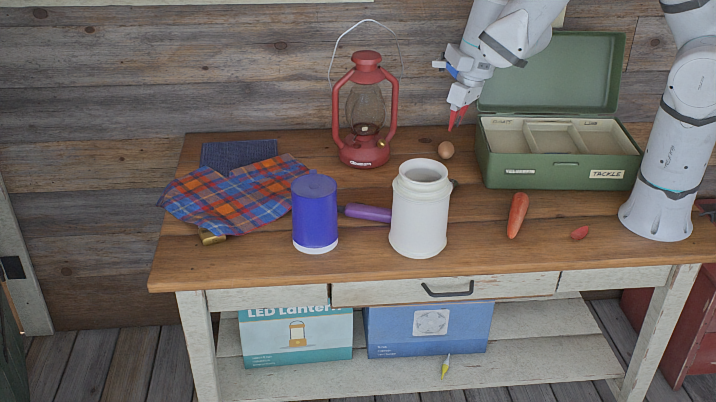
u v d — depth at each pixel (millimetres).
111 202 1926
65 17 1609
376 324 1749
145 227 1982
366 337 1840
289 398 1716
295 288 1396
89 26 1633
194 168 1644
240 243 1388
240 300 1400
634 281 1484
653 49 1816
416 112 1854
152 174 1883
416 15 1693
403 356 1831
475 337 1810
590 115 1691
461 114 1662
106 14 1615
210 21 1649
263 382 1751
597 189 1577
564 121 1691
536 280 1435
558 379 1781
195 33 1668
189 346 1441
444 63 1595
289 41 1703
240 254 1357
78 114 1758
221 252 1362
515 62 1350
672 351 1995
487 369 1800
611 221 1476
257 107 1799
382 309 1720
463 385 1756
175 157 1862
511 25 1328
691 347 1897
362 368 1796
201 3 1599
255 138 1782
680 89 1247
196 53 1696
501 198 1549
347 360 1820
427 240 1322
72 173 1856
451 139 1793
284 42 1703
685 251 1387
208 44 1686
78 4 1572
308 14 1664
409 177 1361
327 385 1745
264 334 1722
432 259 1352
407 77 1788
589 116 1691
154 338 2157
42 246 1990
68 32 1636
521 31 1325
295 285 1392
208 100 1774
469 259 1354
